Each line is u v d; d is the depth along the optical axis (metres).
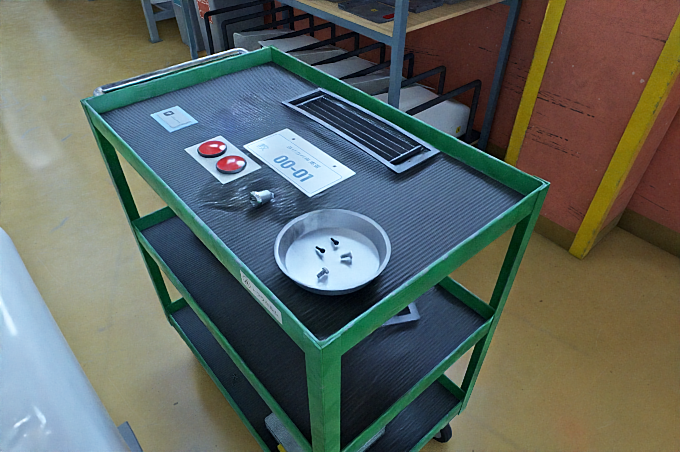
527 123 1.709
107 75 3.037
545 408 1.339
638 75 1.368
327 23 2.505
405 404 0.814
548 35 1.512
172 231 1.154
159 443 1.259
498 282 0.895
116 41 3.495
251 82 1.061
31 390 0.501
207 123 0.918
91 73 3.060
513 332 1.536
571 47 1.478
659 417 1.321
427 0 1.719
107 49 3.375
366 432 0.748
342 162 0.817
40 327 0.564
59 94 2.827
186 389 1.377
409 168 0.784
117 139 0.816
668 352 1.482
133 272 1.729
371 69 2.060
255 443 1.260
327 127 0.872
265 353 0.893
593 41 1.421
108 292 1.656
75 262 1.766
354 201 0.734
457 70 2.208
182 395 1.363
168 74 1.072
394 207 0.723
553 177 1.729
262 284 0.559
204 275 1.044
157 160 0.819
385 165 0.788
